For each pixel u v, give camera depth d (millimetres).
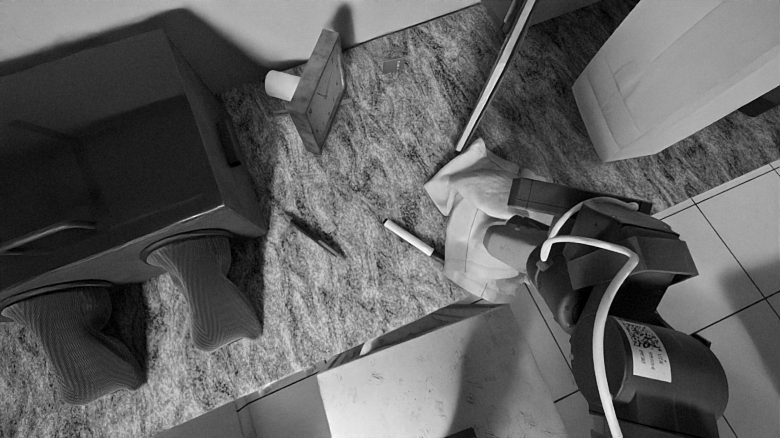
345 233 568
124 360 469
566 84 653
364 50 681
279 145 618
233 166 492
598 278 235
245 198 509
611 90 542
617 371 189
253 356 511
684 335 202
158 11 485
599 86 565
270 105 644
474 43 684
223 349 515
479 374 542
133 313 532
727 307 1380
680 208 1508
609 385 192
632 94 504
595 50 677
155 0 471
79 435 482
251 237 550
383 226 571
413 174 599
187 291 436
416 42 686
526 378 540
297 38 624
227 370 506
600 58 557
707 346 197
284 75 610
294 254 558
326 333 520
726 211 1502
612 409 173
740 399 1280
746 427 1253
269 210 581
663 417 178
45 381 503
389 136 622
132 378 478
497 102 642
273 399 1292
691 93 421
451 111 637
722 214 1498
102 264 423
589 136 619
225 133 501
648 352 187
